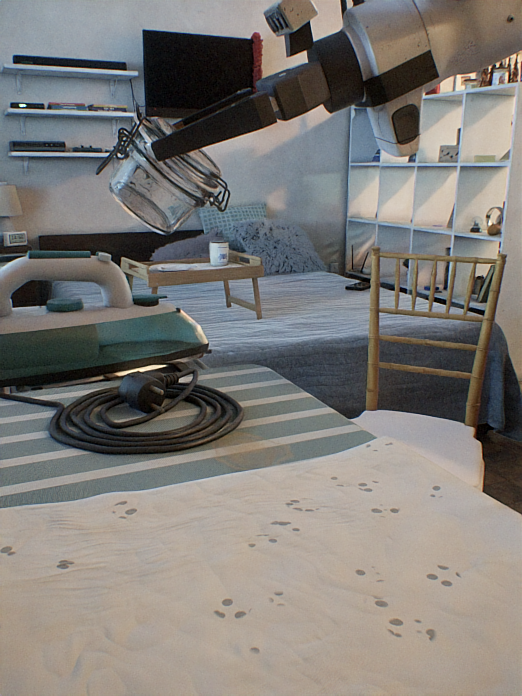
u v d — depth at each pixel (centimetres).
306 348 237.4
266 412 65.5
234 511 46.3
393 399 252.8
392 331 254.7
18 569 39.5
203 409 64.6
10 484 50.5
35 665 32.0
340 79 54.8
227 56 391.1
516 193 327.4
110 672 31.6
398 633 34.3
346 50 54.4
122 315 80.0
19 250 340.9
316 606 36.4
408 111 56.0
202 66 386.5
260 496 48.4
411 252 400.2
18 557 40.8
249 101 50.8
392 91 54.3
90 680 31.1
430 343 185.2
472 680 31.2
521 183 327.2
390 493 49.0
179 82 383.3
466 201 361.9
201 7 389.8
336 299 315.1
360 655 32.8
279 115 53.8
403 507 47.0
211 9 392.4
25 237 348.9
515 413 280.2
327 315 278.6
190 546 42.0
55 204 382.9
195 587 37.9
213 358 223.6
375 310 190.8
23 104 346.4
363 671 31.7
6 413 64.9
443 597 37.2
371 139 453.7
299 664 32.2
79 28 365.8
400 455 54.4
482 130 354.9
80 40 367.4
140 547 41.9
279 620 35.3
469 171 357.9
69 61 354.2
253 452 56.3
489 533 43.4
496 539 42.8
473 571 39.6
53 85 367.3
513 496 234.8
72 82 370.9
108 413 65.0
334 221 461.4
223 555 41.1
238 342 232.8
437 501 47.7
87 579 38.7
